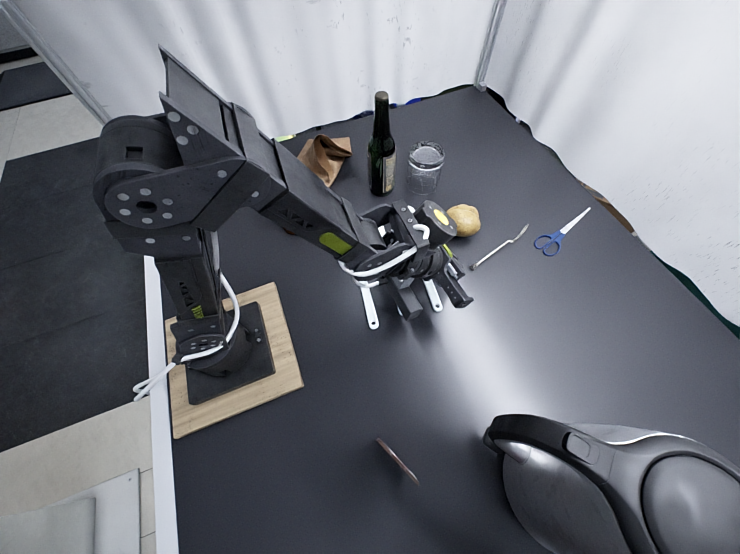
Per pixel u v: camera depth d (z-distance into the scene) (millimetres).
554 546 342
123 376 1364
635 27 532
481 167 757
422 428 487
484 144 797
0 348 1450
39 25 513
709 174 503
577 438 262
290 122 814
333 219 293
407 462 466
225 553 423
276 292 600
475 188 725
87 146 2141
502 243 648
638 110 566
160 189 201
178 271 274
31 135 2226
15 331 1489
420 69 834
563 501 300
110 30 548
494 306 581
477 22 787
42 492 1166
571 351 536
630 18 535
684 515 231
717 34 445
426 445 476
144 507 1131
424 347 549
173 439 494
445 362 535
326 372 535
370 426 492
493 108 866
